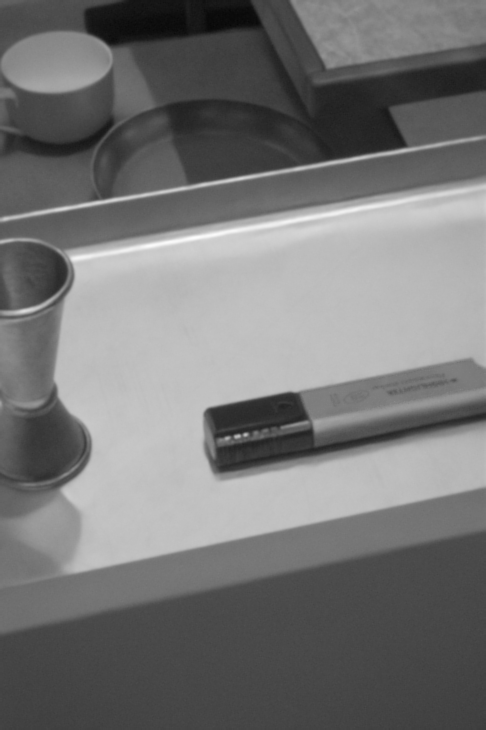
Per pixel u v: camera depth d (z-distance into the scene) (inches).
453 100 94.20
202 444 28.00
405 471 27.48
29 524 26.76
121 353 29.66
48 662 19.08
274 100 61.44
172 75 62.79
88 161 58.98
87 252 31.64
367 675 20.55
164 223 31.79
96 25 97.10
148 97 61.70
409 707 21.08
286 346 29.73
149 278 31.15
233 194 31.78
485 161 32.83
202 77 62.62
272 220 32.27
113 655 19.27
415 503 19.97
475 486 27.21
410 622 20.22
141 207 31.42
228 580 19.16
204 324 30.19
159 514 26.88
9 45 99.04
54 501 27.11
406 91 43.02
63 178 58.33
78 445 27.62
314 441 27.63
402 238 31.89
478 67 43.12
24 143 59.80
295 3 44.91
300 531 19.68
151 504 27.04
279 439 27.42
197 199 31.64
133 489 27.28
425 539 19.56
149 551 26.31
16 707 19.35
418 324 30.10
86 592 19.06
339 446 27.92
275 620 19.62
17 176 58.46
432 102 94.09
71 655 19.11
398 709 21.05
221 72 62.88
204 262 31.46
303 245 31.79
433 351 29.58
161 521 26.77
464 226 32.13
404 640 20.37
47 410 26.97
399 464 27.60
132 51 64.40
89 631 18.97
